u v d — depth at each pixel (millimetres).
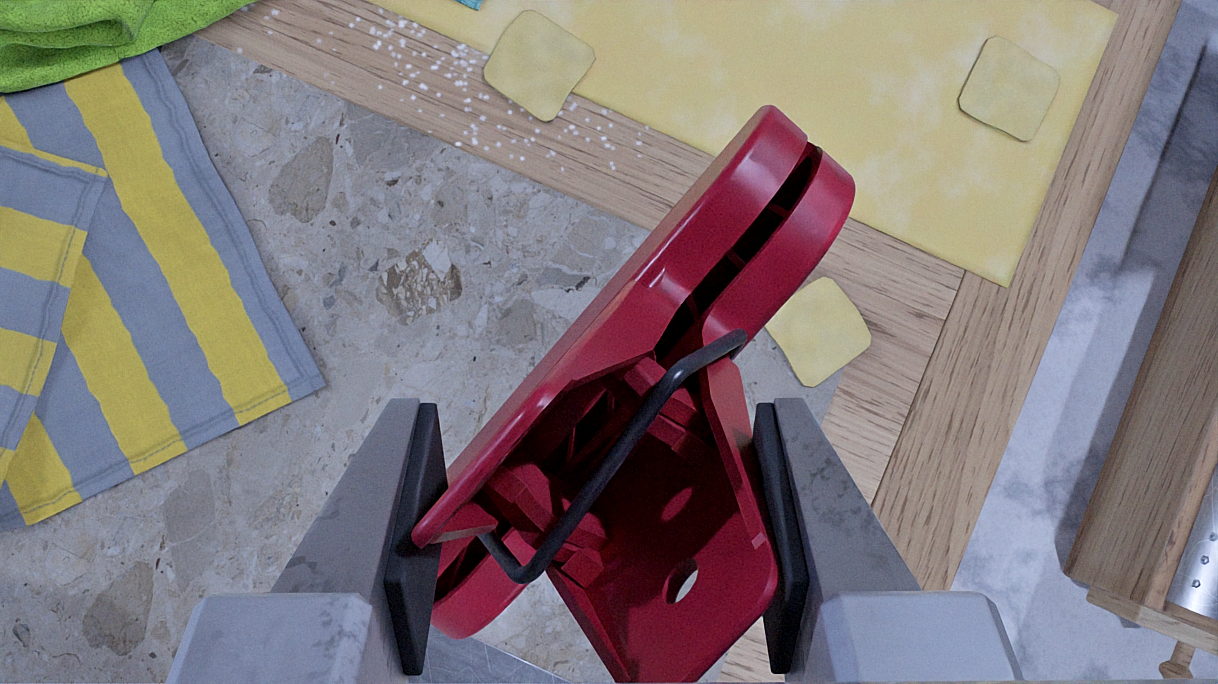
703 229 137
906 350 448
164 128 415
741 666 441
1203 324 446
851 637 82
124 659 417
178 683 78
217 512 420
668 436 120
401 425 110
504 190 432
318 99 426
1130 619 433
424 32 433
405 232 428
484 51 434
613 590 120
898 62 448
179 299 419
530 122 436
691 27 441
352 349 426
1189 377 441
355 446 425
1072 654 478
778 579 97
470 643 427
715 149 441
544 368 151
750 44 443
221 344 420
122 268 415
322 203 425
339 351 425
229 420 420
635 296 129
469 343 430
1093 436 480
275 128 424
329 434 424
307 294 424
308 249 425
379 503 99
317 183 425
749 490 107
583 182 437
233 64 423
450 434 429
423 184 429
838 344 440
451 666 425
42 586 414
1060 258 454
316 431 424
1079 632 478
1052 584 477
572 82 434
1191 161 485
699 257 138
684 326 163
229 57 423
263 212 423
